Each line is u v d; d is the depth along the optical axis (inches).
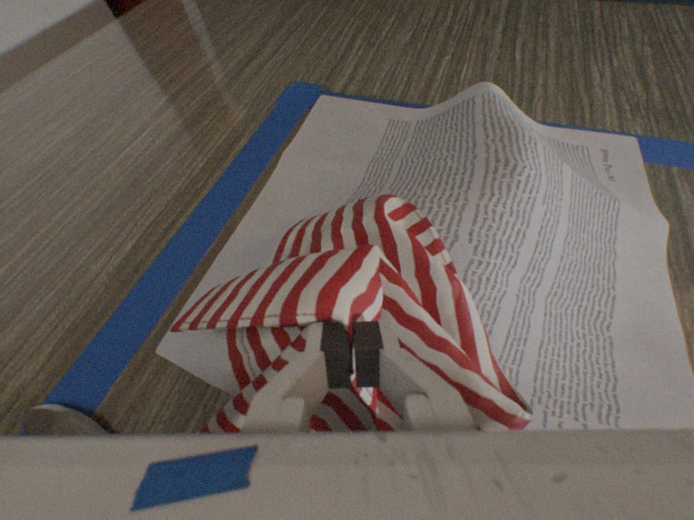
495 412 3.87
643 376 5.54
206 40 14.38
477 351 4.37
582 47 11.59
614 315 6.02
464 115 8.18
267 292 4.07
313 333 3.42
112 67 13.65
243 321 3.82
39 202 9.31
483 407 3.90
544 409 5.27
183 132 10.65
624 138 8.81
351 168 8.65
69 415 5.70
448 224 5.29
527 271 5.48
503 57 11.64
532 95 10.26
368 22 14.09
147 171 9.69
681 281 6.47
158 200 8.96
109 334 6.81
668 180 7.92
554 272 5.76
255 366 4.92
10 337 6.97
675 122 9.04
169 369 6.31
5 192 9.68
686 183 7.83
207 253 7.81
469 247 5.13
